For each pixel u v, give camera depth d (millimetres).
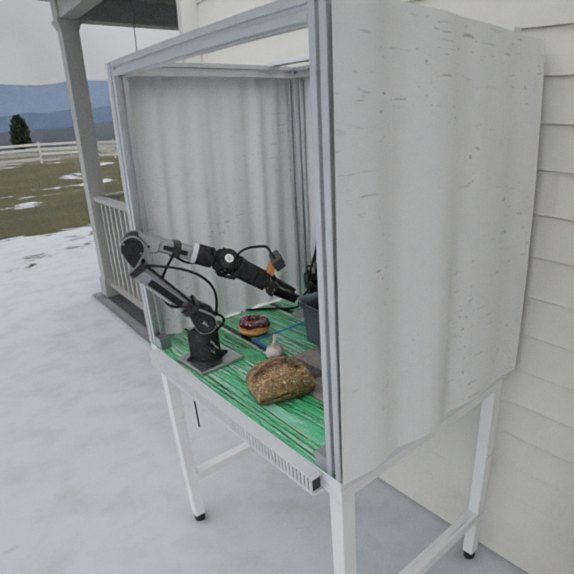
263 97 1596
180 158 1449
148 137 1363
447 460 1717
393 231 833
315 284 1649
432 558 1379
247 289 1760
